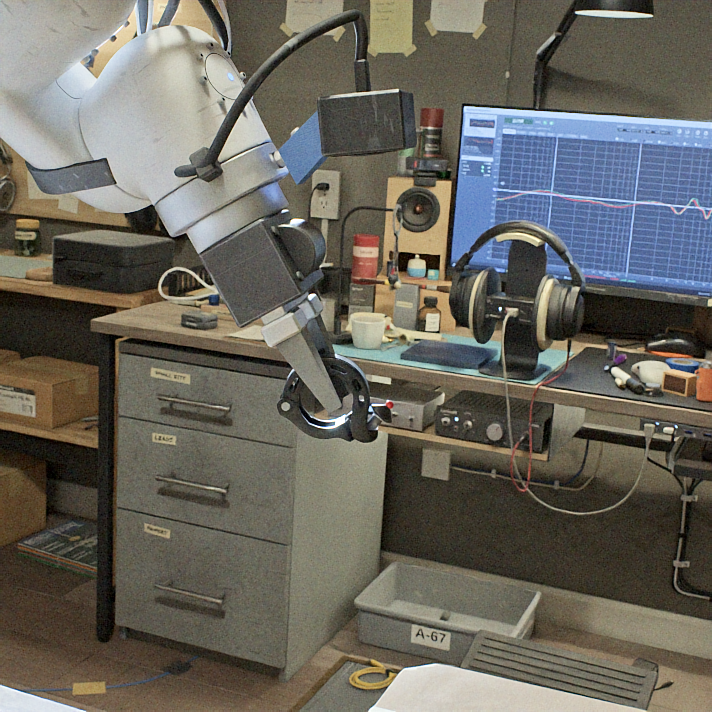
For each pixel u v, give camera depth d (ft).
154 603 8.490
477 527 9.564
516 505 9.398
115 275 8.962
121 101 2.118
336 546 8.778
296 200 9.688
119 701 7.872
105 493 8.411
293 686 8.205
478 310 7.058
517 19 8.719
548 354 7.764
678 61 8.325
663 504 8.927
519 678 7.868
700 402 6.731
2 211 10.756
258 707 7.902
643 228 7.753
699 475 6.639
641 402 6.700
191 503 8.209
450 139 9.083
